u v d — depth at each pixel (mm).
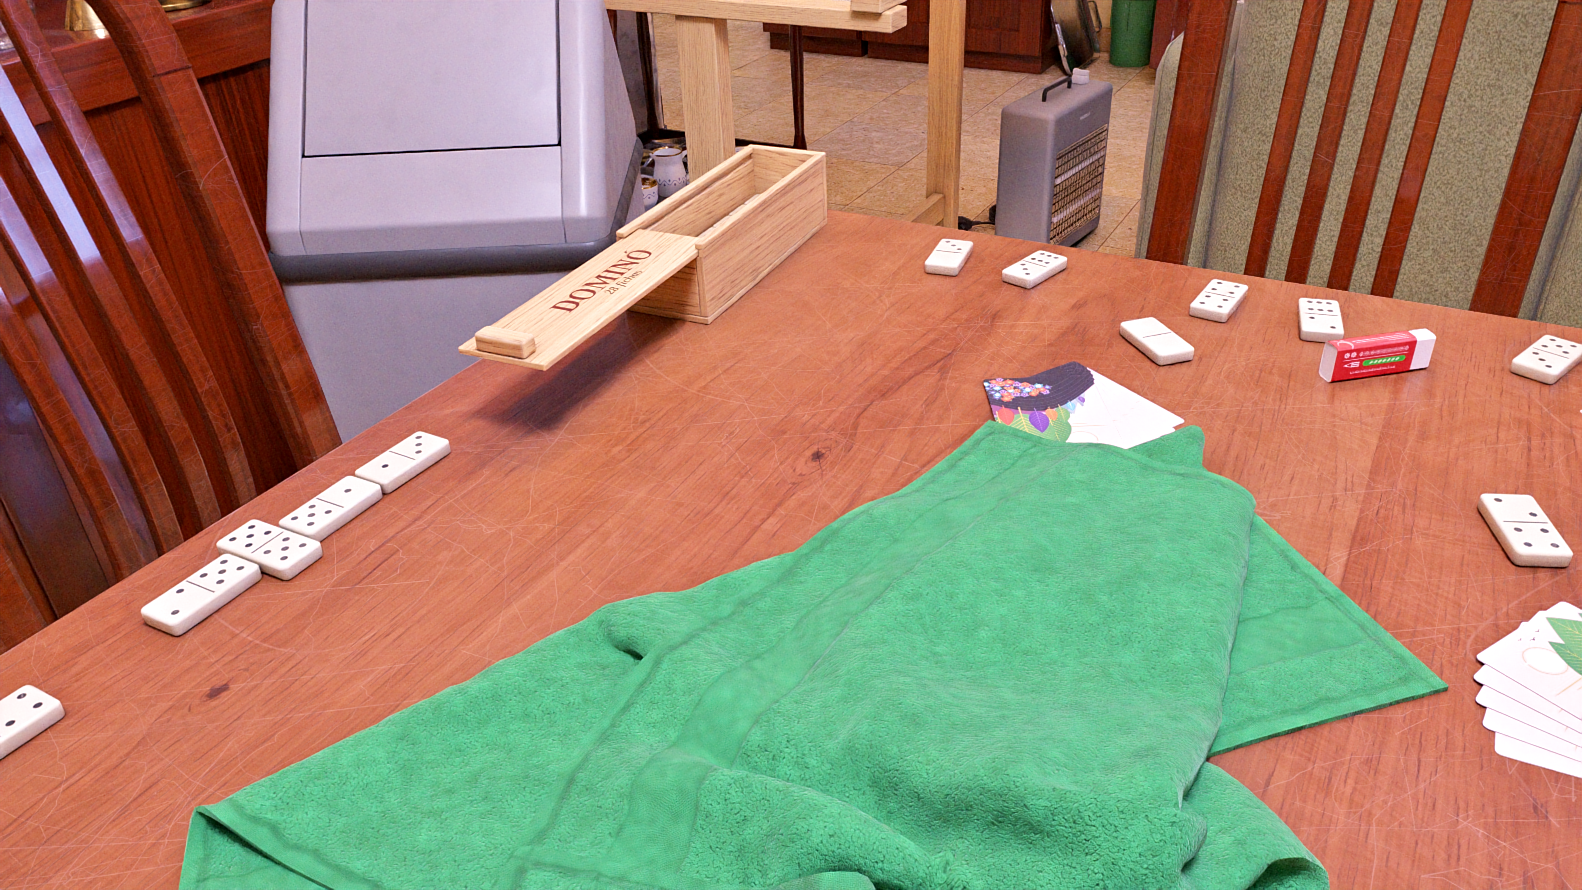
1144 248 2107
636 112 2870
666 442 647
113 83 1233
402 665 501
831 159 3359
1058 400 666
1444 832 408
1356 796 422
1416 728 449
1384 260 1044
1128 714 421
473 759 446
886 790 409
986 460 614
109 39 1219
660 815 410
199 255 1373
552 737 455
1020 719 423
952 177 2342
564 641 491
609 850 405
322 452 1053
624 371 720
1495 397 655
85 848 424
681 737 446
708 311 766
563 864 398
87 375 854
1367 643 486
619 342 754
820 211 899
